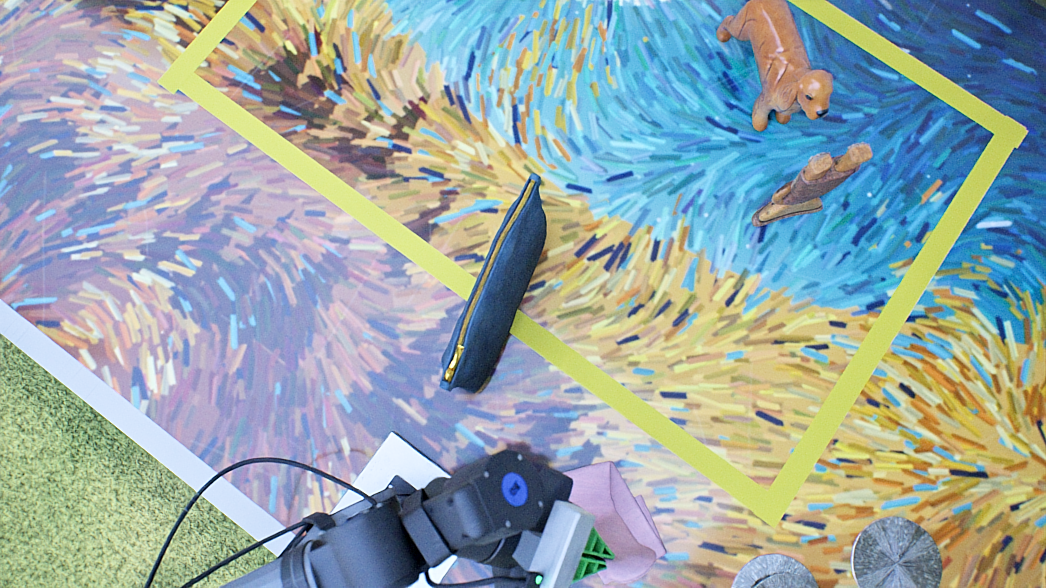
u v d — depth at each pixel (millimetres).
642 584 818
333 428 850
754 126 907
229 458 845
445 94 921
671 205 894
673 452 843
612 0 942
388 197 898
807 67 806
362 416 852
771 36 819
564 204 895
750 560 821
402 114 917
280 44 934
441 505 502
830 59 926
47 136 915
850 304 871
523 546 569
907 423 847
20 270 885
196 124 916
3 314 879
